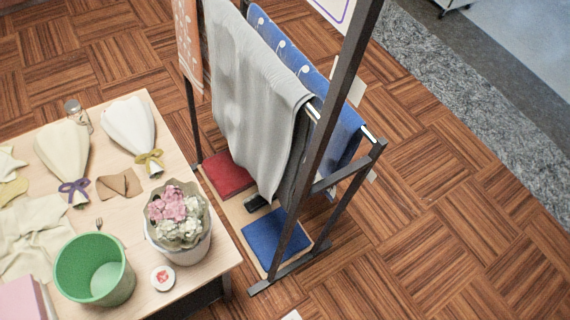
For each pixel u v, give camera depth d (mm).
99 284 911
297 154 830
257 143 927
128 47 2446
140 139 1089
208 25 875
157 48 2472
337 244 1819
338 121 1004
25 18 2516
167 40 2531
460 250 1880
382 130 2294
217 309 1574
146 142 1103
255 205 1788
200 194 817
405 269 1786
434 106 2483
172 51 2472
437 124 2387
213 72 996
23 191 1019
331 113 577
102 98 2165
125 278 809
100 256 905
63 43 2402
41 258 927
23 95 2105
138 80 2283
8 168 1026
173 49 2485
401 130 2315
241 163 1118
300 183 811
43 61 2285
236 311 1579
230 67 855
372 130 2284
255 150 964
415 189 2068
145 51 2442
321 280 1705
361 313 1639
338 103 562
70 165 1009
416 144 2263
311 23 2848
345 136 1006
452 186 2113
